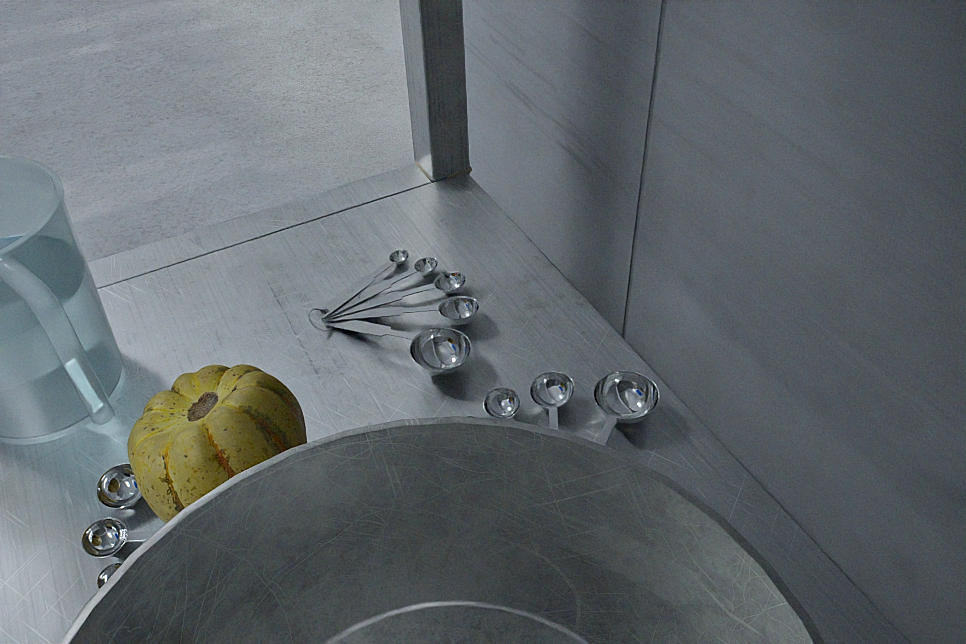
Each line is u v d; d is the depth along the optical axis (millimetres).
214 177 1138
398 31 1440
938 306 455
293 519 430
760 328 598
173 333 634
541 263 683
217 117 1250
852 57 449
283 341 626
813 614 465
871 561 579
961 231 427
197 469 435
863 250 489
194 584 403
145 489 446
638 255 711
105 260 699
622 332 784
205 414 466
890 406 513
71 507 525
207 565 407
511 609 465
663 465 538
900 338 487
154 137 1214
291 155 1172
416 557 462
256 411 452
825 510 605
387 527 453
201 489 439
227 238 716
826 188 497
